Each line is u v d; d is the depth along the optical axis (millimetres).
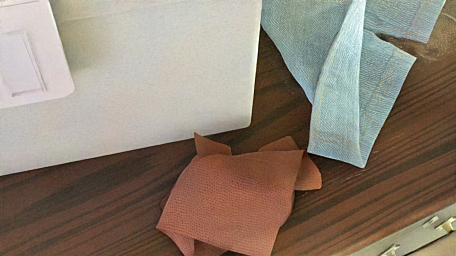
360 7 683
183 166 647
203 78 566
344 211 629
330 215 627
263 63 701
